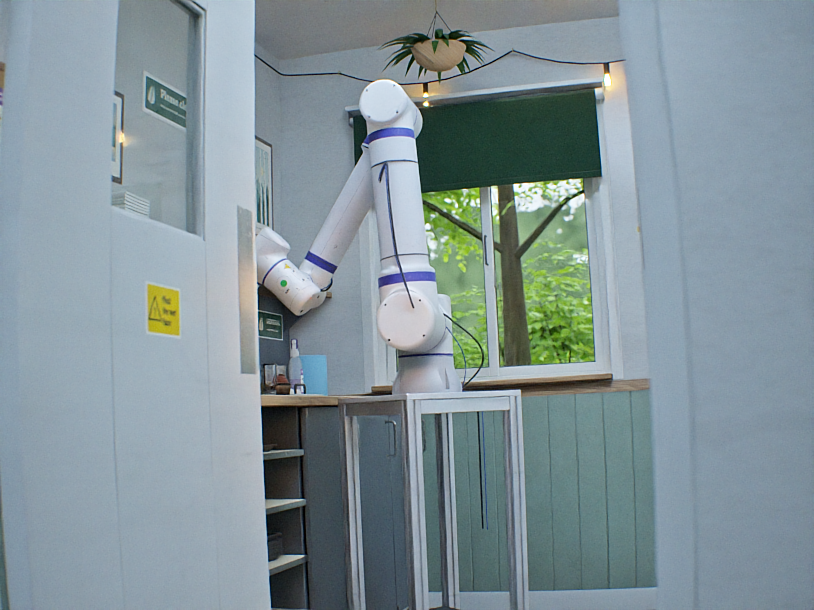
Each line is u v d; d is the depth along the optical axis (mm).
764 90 950
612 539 3966
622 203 4082
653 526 3925
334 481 3221
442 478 3124
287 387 3000
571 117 4106
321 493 3105
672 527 939
